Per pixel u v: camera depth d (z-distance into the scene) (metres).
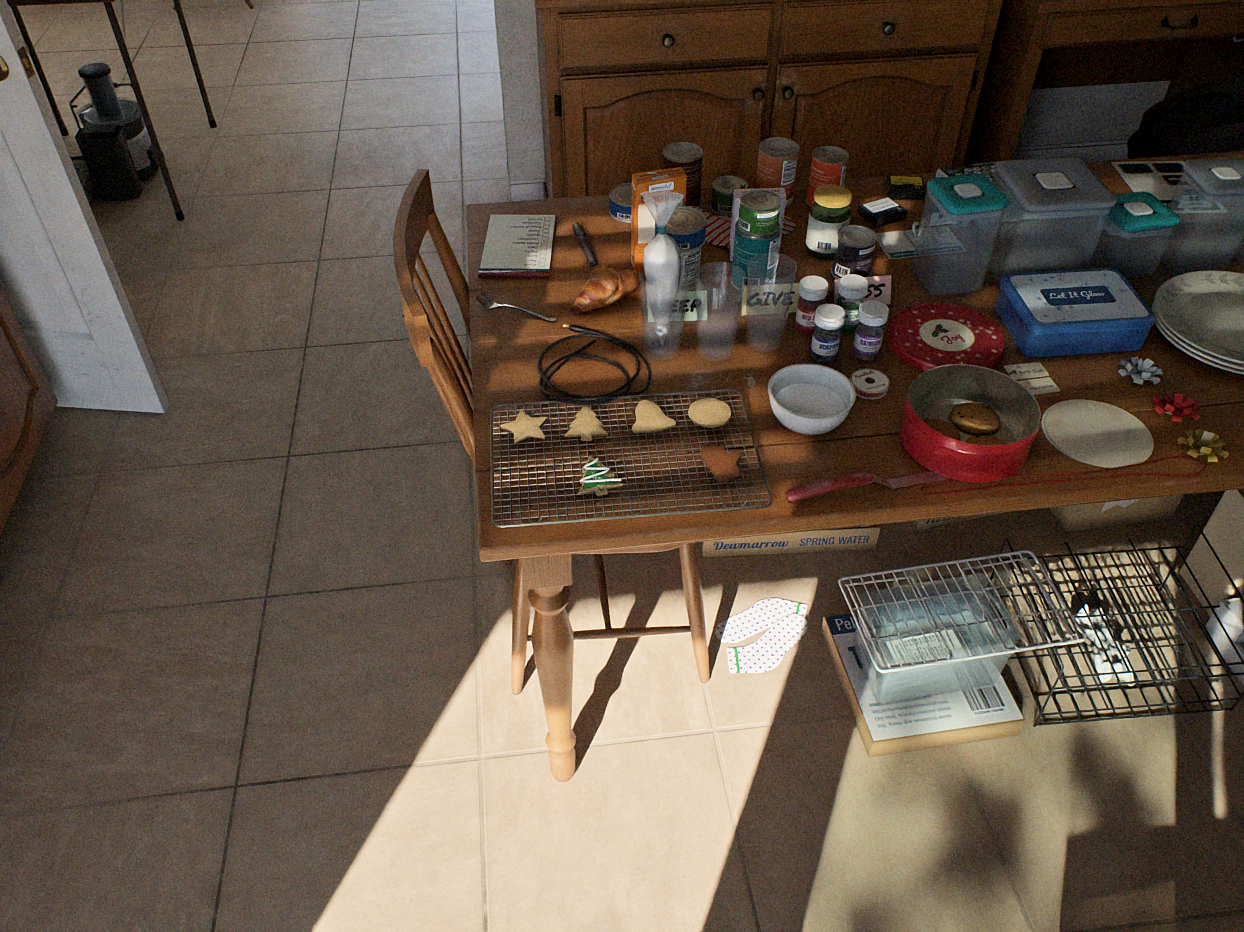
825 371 1.550
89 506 2.464
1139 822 1.874
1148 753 1.976
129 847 1.845
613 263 1.863
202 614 2.226
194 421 2.688
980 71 2.949
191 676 2.110
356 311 3.048
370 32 4.615
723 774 1.945
